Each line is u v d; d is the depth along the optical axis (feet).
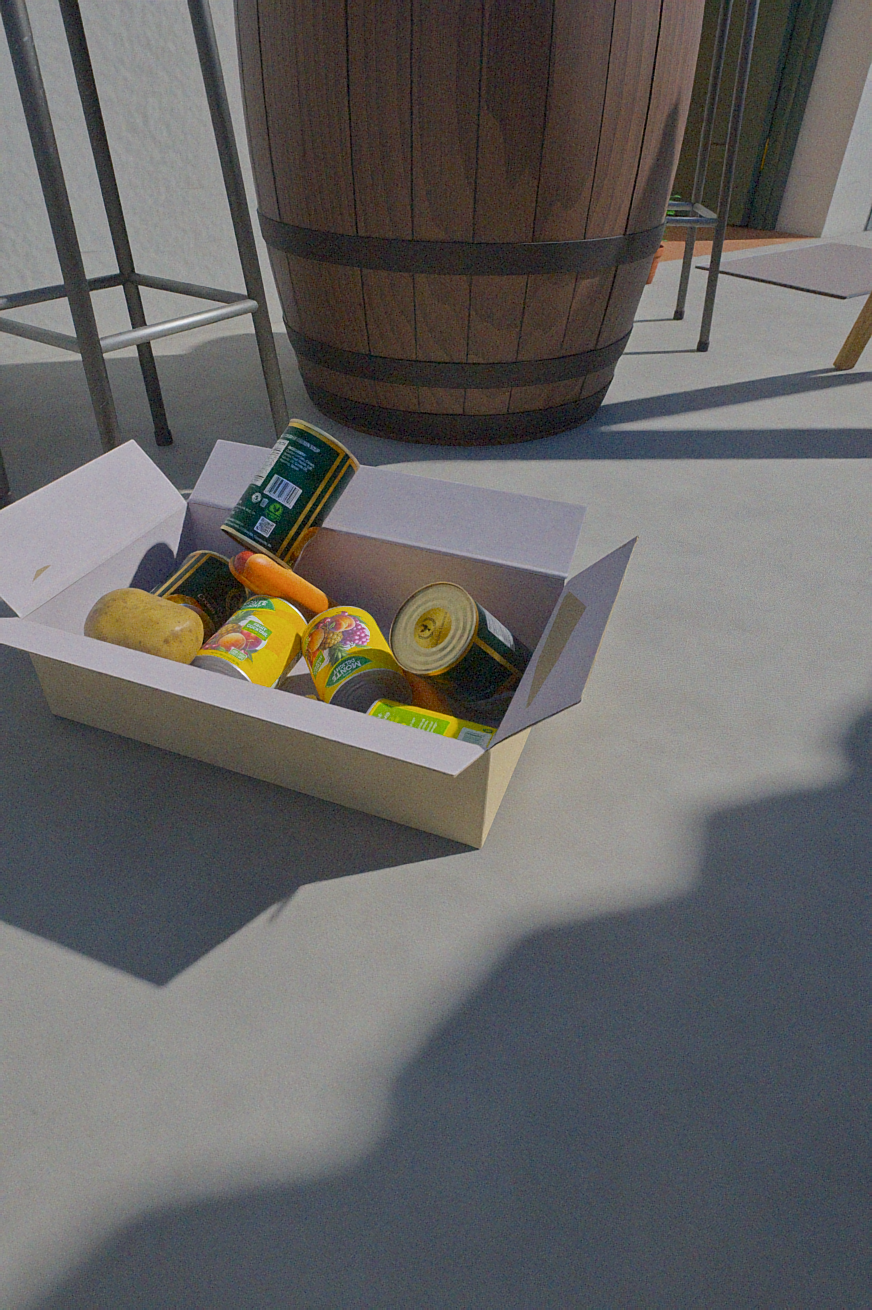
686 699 2.400
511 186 3.122
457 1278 1.236
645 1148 1.392
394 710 1.955
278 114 3.268
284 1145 1.385
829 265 7.990
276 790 2.066
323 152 3.195
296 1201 1.316
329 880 1.839
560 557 2.324
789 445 4.090
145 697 2.067
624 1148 1.391
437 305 3.442
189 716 2.043
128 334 2.623
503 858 1.901
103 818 1.978
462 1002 1.604
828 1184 1.351
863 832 1.988
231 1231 1.281
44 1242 1.264
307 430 2.325
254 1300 1.210
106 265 5.026
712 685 2.458
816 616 2.787
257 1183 1.337
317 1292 1.219
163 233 5.133
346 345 3.742
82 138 4.617
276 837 1.940
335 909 1.776
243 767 2.087
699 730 2.287
